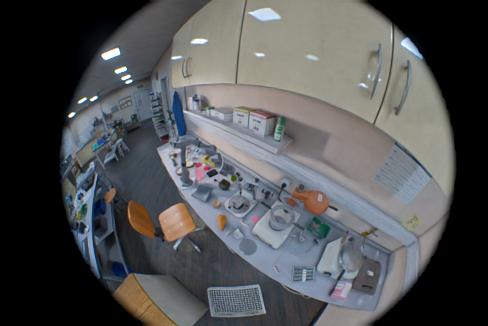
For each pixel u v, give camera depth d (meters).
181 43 0.422
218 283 0.858
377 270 0.337
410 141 0.120
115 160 2.024
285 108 0.648
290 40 0.196
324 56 0.179
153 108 2.381
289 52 0.224
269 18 0.163
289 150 0.786
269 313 0.571
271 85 0.323
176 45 0.461
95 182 0.609
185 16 0.344
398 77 0.076
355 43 0.103
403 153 0.280
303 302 0.665
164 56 1.260
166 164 1.145
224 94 0.885
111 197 0.822
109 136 1.684
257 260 0.587
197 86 1.059
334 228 0.770
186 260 0.996
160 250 0.968
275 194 1.027
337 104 0.236
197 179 1.049
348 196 0.574
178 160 1.225
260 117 0.619
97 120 1.531
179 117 1.644
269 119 0.621
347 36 0.101
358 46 0.103
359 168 0.513
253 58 0.294
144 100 3.689
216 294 0.729
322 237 0.675
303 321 0.407
